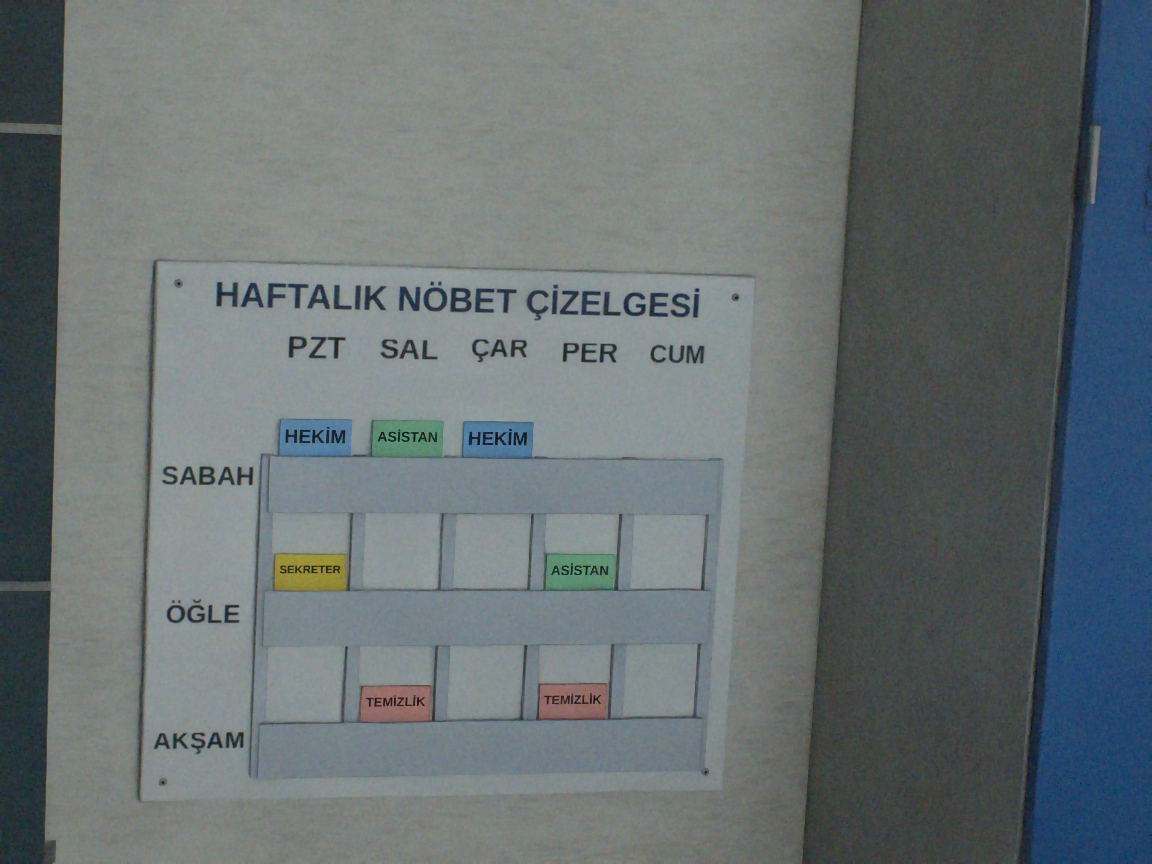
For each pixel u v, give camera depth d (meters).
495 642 2.630
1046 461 2.223
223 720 2.593
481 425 2.598
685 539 2.674
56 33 2.280
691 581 2.682
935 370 2.452
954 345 2.410
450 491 2.594
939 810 2.430
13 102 2.281
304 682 2.606
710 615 2.682
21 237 2.301
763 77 2.632
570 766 2.670
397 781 2.645
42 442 2.334
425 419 2.591
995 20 2.332
